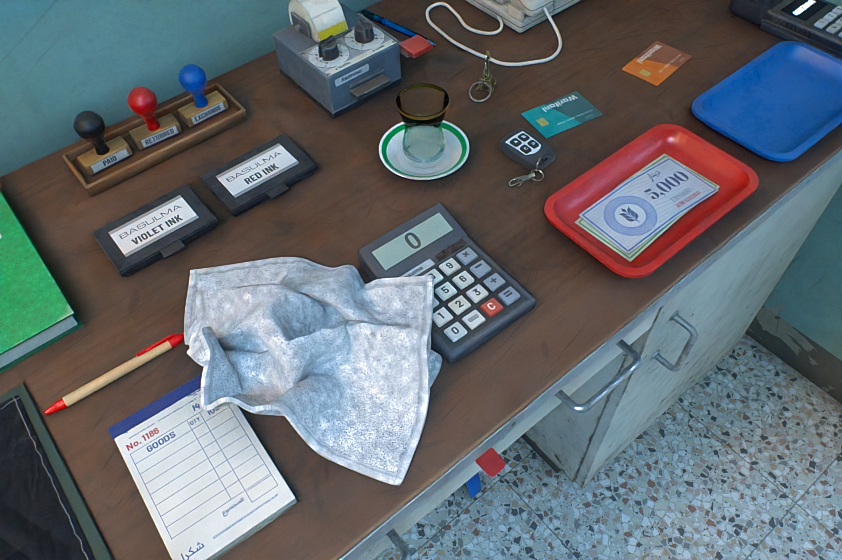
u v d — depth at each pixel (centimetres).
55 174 80.2
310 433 55.5
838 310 130.8
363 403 59.8
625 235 70.3
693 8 96.8
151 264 71.1
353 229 73.2
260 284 62.2
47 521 54.3
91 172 78.3
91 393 61.6
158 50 83.8
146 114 78.3
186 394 60.3
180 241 71.1
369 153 80.5
